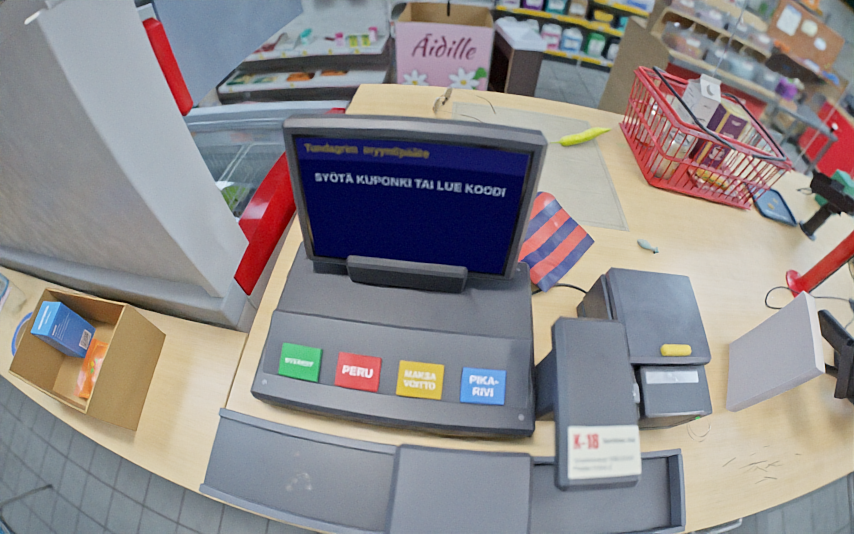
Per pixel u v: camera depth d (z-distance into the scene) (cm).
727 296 52.1
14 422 100.6
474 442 40.3
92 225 37.5
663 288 39.3
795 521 78.4
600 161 73.2
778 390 30.6
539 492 33.4
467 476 28.6
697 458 36.3
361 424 41.5
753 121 63.2
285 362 39.3
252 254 54.1
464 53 179.8
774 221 65.2
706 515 31.1
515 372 39.1
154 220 32.0
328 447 34.3
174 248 36.5
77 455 100.9
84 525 82.9
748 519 86.9
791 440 34.5
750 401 35.4
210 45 35.2
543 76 295.4
